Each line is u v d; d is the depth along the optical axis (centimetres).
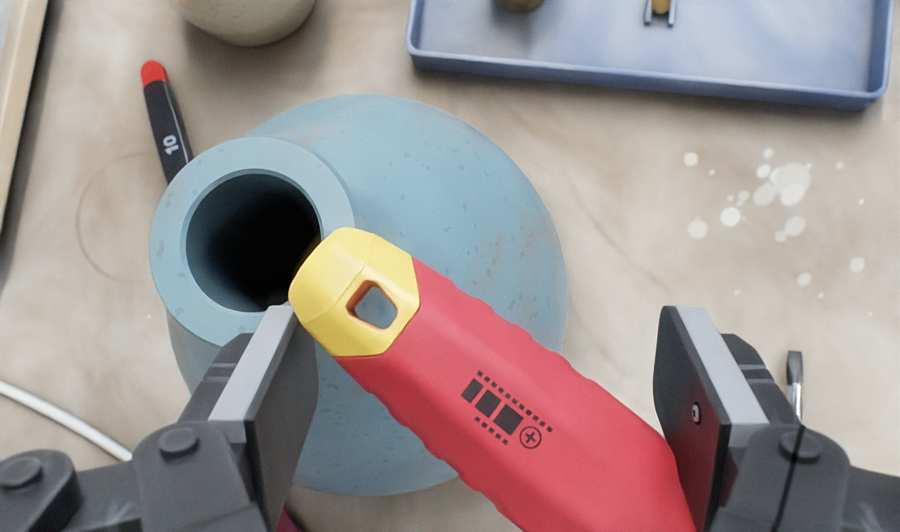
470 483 12.7
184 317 17.9
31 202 43.6
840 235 38.4
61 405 42.0
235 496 9.3
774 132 39.3
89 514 9.7
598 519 12.0
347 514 39.5
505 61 39.1
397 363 12.2
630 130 40.2
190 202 18.2
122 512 9.8
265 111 42.6
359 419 23.3
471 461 12.4
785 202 38.8
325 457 25.0
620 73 38.4
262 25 39.8
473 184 25.0
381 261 12.7
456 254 23.1
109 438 41.5
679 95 40.1
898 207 38.2
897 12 39.3
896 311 37.7
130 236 42.7
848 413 37.4
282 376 12.3
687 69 39.9
